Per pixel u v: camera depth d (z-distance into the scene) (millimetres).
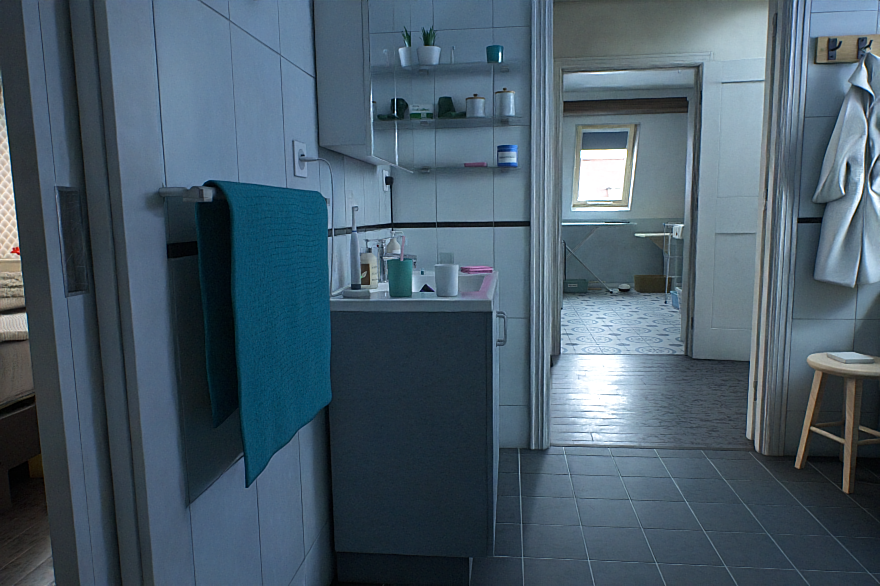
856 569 1774
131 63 802
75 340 768
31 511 2199
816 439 2576
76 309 769
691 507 2157
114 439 823
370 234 2236
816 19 2365
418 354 1627
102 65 762
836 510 2121
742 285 4137
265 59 1280
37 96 706
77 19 752
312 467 1580
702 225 4150
